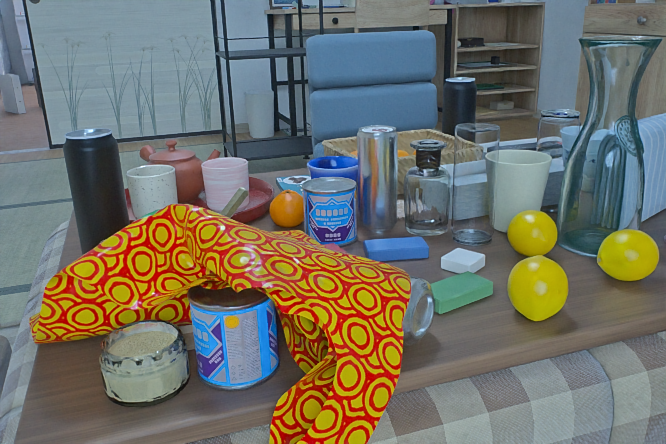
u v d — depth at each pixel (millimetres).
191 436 487
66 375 550
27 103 5339
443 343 584
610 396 580
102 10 3338
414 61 2036
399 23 3041
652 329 624
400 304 534
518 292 606
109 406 504
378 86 2036
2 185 2758
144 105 3564
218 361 513
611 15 2859
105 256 527
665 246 795
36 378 546
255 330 510
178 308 591
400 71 2028
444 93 1201
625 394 584
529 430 555
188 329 613
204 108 3680
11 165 3124
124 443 470
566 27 3596
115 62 3441
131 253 541
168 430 479
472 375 564
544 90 3869
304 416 502
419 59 2041
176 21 3477
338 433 466
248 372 518
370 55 1984
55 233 1021
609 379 582
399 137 1225
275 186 1118
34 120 4454
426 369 545
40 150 3452
